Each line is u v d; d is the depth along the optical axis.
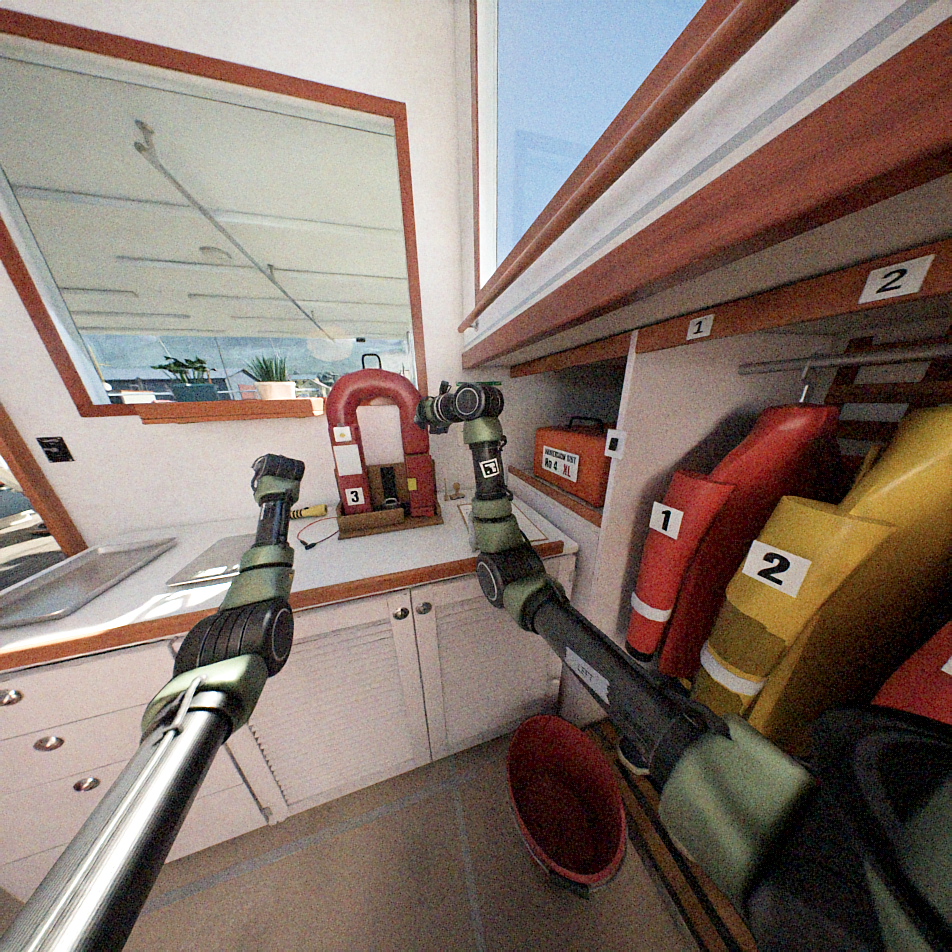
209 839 0.672
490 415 0.445
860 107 0.143
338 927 0.597
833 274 0.275
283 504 0.484
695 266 0.234
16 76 0.680
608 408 1.225
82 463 0.785
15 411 0.715
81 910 0.142
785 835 0.163
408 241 0.823
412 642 0.648
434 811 0.760
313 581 0.592
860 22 0.147
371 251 1.533
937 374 0.525
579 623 0.304
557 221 0.336
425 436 0.786
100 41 0.570
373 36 0.677
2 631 0.488
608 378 1.176
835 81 0.157
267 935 0.591
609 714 0.242
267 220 1.215
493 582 0.404
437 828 0.730
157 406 0.676
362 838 0.718
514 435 1.139
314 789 0.731
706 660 0.501
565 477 0.867
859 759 0.123
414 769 0.848
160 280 1.779
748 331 0.347
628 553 0.686
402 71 0.710
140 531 0.871
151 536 0.833
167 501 0.873
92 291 1.878
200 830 0.654
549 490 0.862
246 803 0.667
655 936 0.574
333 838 0.720
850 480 0.592
